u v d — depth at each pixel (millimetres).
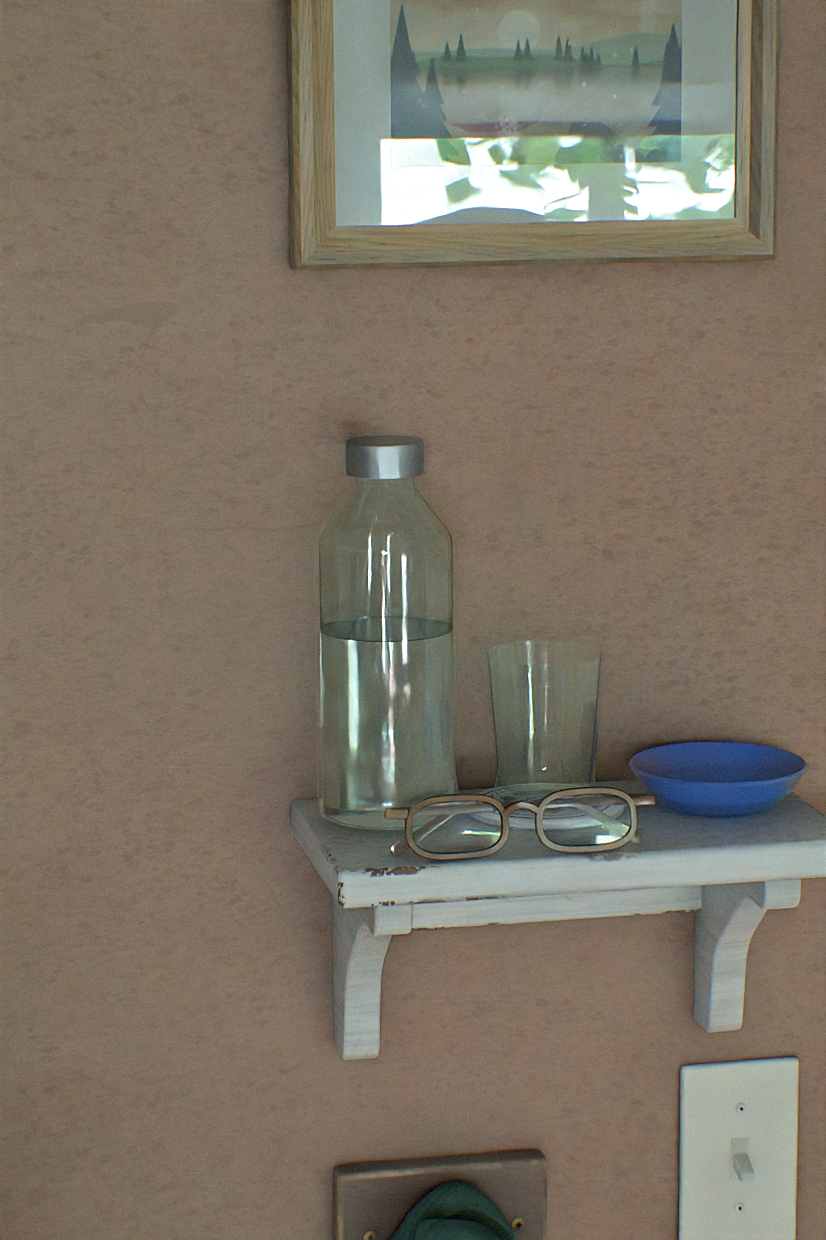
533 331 1586
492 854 1492
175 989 1614
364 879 1466
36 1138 1614
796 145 1596
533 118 1554
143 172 1529
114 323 1540
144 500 1561
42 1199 1621
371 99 1535
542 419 1596
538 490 1603
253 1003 1625
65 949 1598
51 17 1505
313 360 1565
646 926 1663
